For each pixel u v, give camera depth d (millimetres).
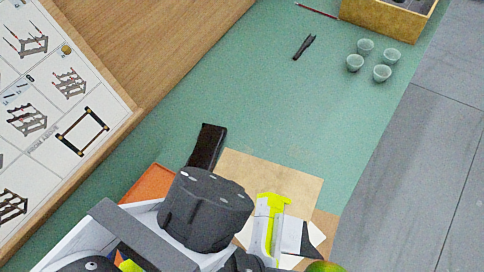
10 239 546
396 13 917
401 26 940
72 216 725
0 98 472
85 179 766
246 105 869
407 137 1777
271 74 920
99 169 780
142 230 164
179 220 192
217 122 843
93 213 167
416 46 970
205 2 843
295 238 297
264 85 901
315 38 988
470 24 2202
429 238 1513
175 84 900
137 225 165
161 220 198
